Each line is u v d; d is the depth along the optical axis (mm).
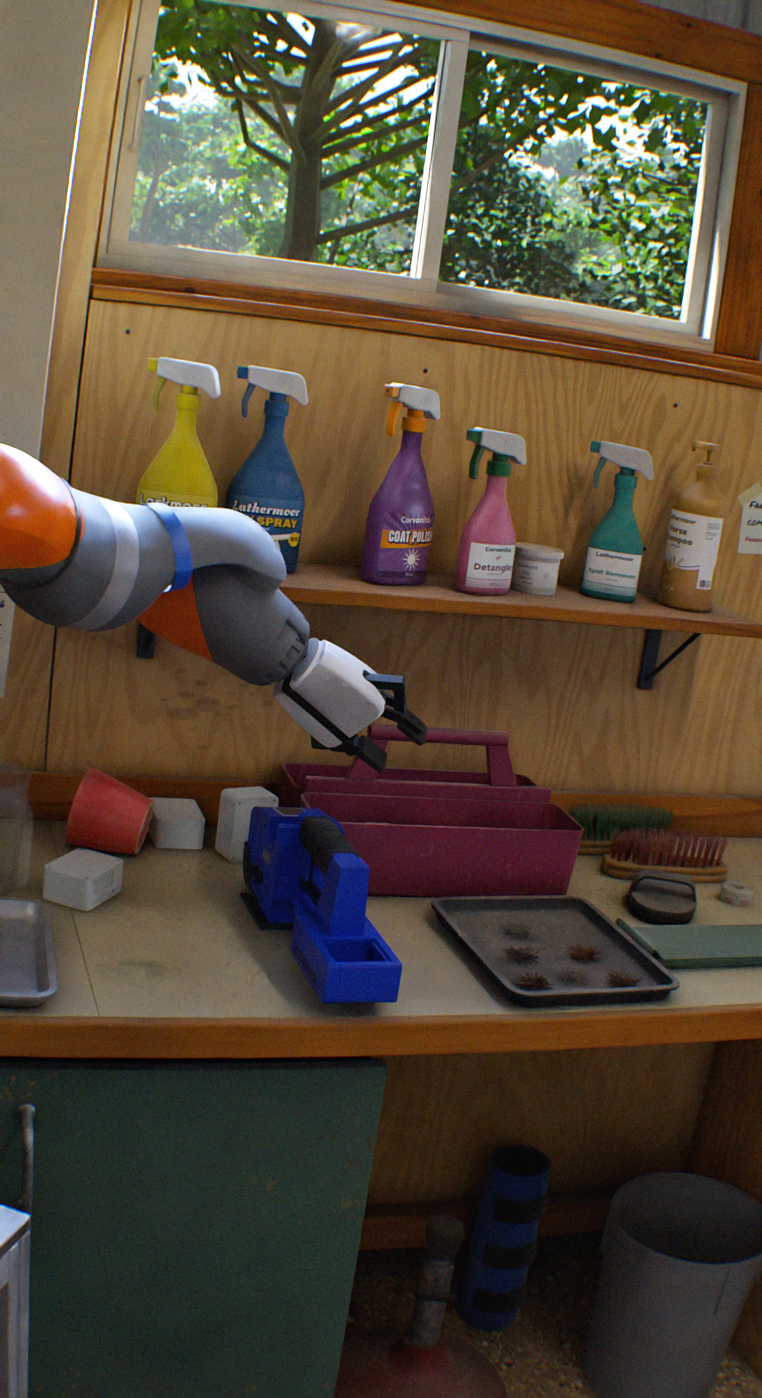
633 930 1914
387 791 2082
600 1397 2248
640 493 2241
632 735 2351
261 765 2193
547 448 2181
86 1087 1591
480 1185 2517
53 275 1620
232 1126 1654
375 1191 2460
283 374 1956
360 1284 2501
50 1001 1575
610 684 2315
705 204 2328
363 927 1685
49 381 1960
